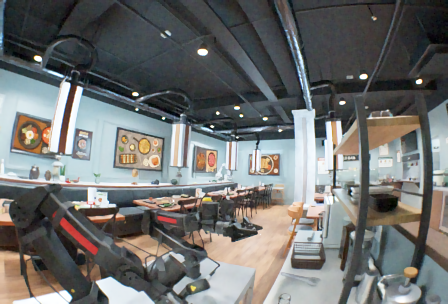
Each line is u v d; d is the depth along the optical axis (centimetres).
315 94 380.3
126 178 423.7
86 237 26.3
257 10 177.4
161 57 314.5
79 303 21.2
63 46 208.1
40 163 245.7
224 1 186.3
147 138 486.9
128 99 364.3
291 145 734.7
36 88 237.4
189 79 404.0
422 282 17.8
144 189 393.9
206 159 731.0
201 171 696.8
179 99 529.7
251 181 795.1
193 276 60.5
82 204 200.5
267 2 163.2
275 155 755.4
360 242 34.8
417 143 331.7
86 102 340.5
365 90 303.2
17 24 145.0
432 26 109.8
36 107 240.4
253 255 255.4
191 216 66.0
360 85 326.6
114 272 27.3
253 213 563.5
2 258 83.8
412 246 30.1
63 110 157.7
